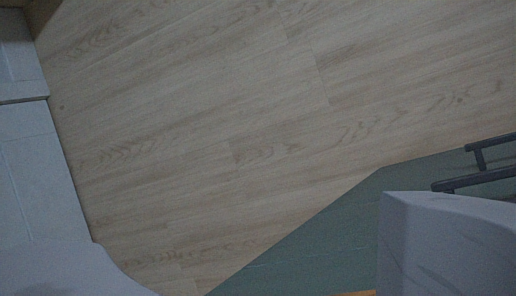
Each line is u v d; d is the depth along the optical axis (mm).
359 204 823
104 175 1712
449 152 1051
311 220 816
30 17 1757
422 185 806
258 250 1466
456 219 99
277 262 630
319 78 1289
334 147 1301
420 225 109
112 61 1610
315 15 1266
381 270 138
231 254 1514
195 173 1527
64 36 1693
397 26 1176
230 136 1446
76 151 1758
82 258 85
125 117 1623
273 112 1368
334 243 629
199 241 1564
